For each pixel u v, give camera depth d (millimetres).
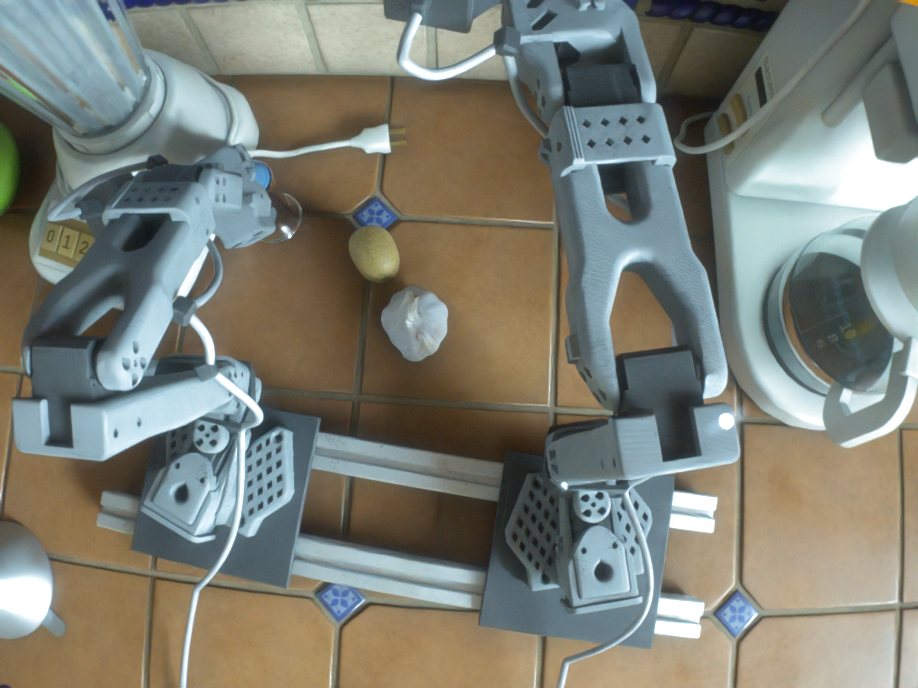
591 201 257
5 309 543
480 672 472
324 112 584
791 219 514
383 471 477
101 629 477
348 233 555
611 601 384
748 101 465
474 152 572
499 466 478
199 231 320
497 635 479
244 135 520
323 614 483
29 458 510
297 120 582
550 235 553
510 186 564
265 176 481
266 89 591
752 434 512
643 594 449
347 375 526
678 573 488
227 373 357
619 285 543
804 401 478
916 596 477
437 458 479
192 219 310
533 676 471
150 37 531
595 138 254
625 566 387
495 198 561
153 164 372
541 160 281
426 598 456
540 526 462
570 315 259
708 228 555
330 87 591
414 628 480
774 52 416
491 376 525
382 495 504
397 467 483
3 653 470
